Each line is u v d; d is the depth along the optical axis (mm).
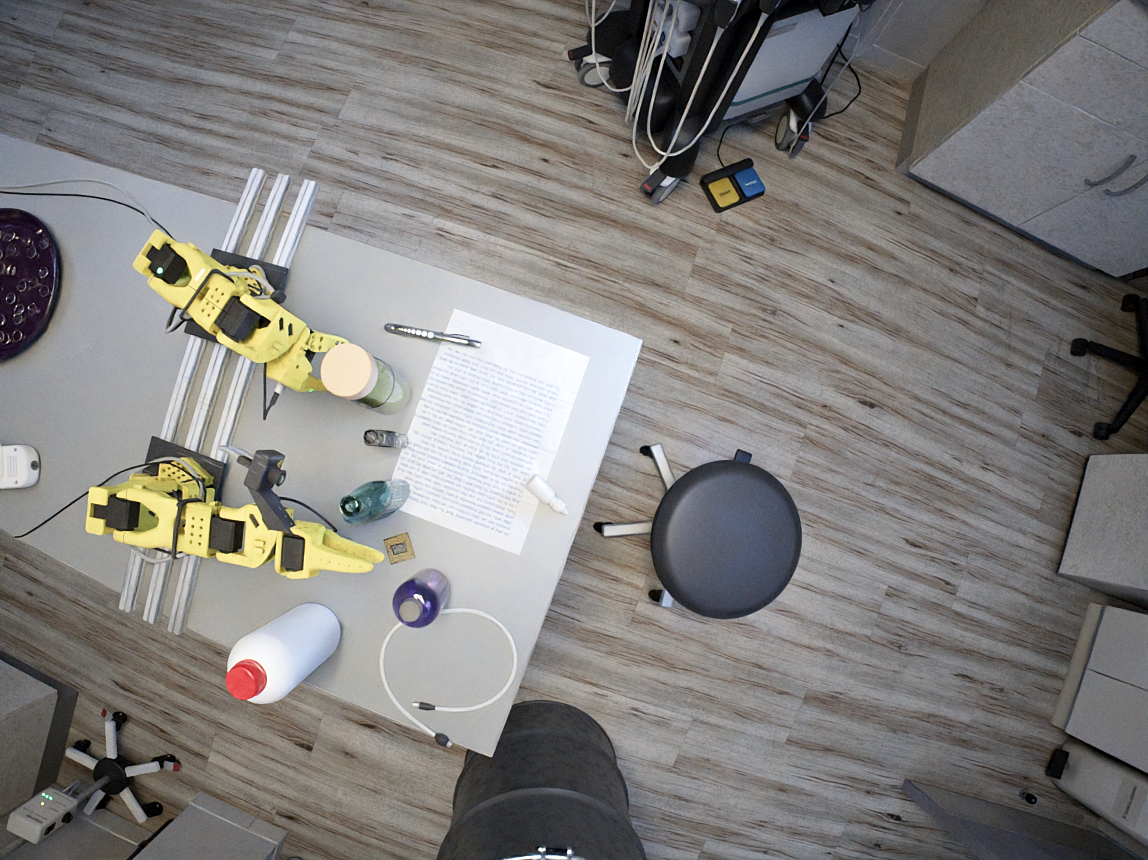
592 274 1687
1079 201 1379
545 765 1248
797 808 1620
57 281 813
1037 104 1168
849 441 1667
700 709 1635
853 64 1721
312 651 682
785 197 1699
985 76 1280
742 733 1631
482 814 1099
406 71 1716
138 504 561
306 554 515
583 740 1418
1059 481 1662
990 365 1678
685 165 1470
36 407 818
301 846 1614
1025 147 1299
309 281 826
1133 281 1658
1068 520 1657
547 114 1709
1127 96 1051
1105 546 1455
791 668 1639
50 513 811
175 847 1368
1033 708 1630
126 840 1543
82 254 829
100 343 822
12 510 811
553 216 1694
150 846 1334
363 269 826
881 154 1707
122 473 814
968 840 1302
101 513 542
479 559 809
